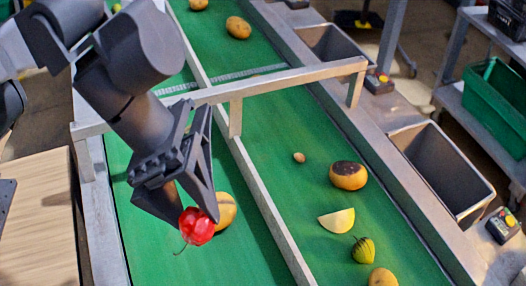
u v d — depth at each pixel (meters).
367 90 1.067
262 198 0.765
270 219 0.748
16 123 0.522
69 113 2.234
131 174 0.409
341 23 3.089
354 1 3.713
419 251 0.759
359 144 0.936
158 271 0.685
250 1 1.371
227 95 0.778
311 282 0.636
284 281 0.696
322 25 1.284
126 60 0.320
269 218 0.752
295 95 1.085
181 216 0.434
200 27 1.313
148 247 0.717
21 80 2.434
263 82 0.803
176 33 0.349
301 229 0.779
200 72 1.024
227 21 1.261
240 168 0.861
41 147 2.018
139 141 0.393
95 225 0.677
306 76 0.845
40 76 2.477
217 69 1.142
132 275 0.673
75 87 0.353
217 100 0.774
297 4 1.367
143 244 0.721
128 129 0.383
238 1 1.496
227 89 0.775
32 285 0.635
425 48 3.197
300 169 0.893
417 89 2.729
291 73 0.834
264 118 1.005
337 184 0.840
